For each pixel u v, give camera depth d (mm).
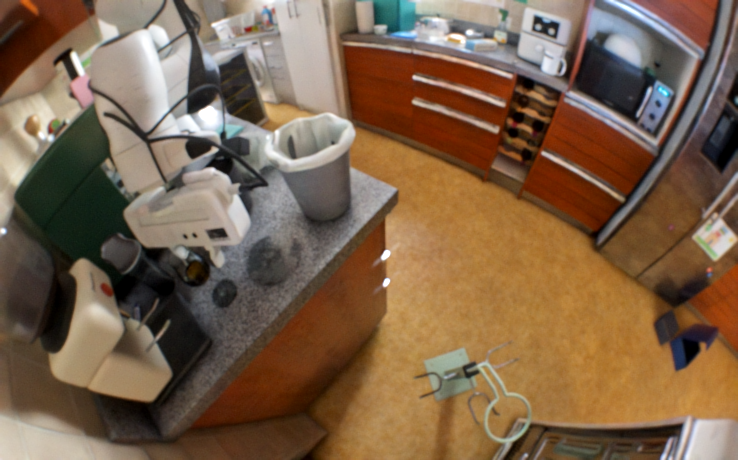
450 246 1361
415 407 886
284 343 417
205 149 233
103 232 277
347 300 572
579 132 953
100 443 93
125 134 157
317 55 1724
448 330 1086
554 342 965
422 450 760
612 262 1091
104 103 128
